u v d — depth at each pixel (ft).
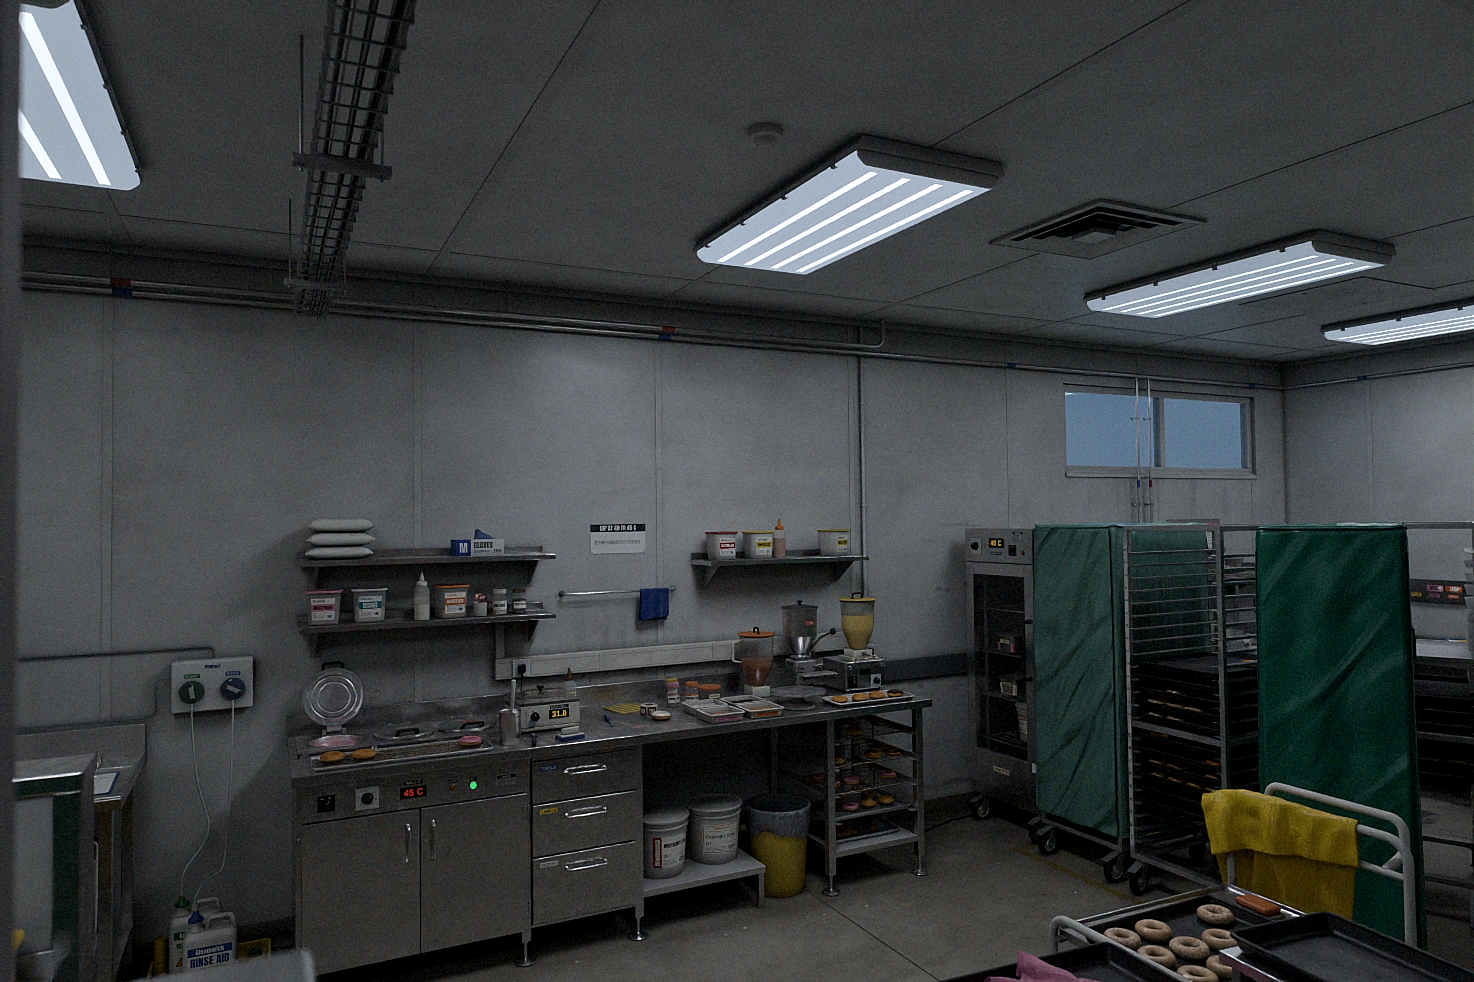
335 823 11.558
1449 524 13.690
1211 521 22.512
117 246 12.564
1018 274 14.712
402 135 9.133
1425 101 8.641
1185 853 16.445
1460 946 12.830
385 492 14.094
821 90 8.273
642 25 7.147
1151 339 20.378
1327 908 8.175
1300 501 23.506
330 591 13.070
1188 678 14.864
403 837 11.910
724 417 16.705
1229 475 22.876
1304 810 8.259
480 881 12.324
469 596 14.606
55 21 6.470
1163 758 14.775
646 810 14.406
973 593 18.394
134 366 12.694
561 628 15.252
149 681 12.664
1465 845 15.140
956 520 19.011
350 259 13.430
